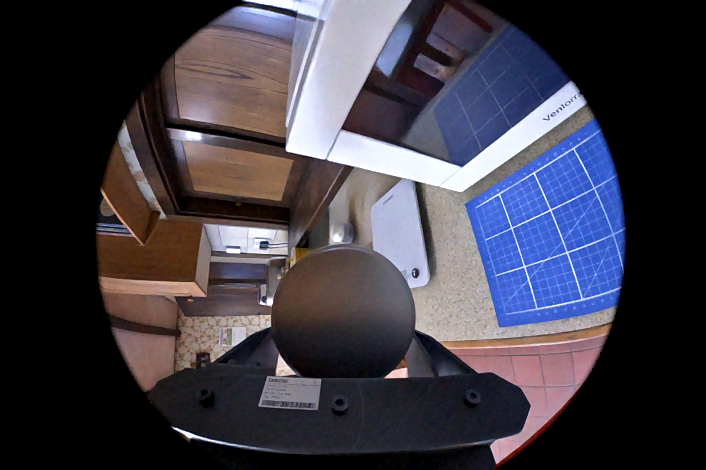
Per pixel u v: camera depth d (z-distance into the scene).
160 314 2.620
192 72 0.544
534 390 0.938
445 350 0.116
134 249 0.928
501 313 0.278
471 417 0.056
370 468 0.057
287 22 0.390
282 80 0.624
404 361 1.738
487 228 0.307
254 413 0.055
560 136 0.226
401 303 0.119
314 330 0.113
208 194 1.043
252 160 0.886
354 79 0.163
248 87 0.626
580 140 0.203
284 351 0.110
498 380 0.066
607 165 0.178
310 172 0.870
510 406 0.058
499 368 1.121
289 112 0.219
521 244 0.263
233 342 3.601
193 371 0.063
